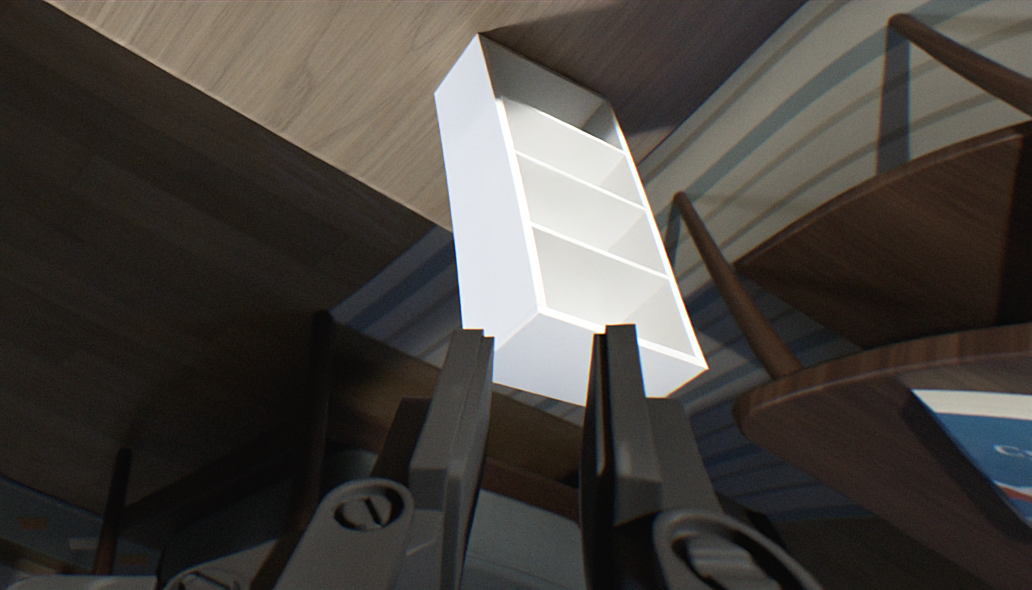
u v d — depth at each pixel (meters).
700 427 1.318
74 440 1.764
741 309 0.821
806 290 0.878
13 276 1.454
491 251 0.161
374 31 0.226
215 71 0.245
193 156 1.201
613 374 0.090
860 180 0.944
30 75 1.190
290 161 1.166
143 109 1.176
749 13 0.191
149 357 1.501
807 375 0.662
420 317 1.281
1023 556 0.701
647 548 0.068
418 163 0.246
